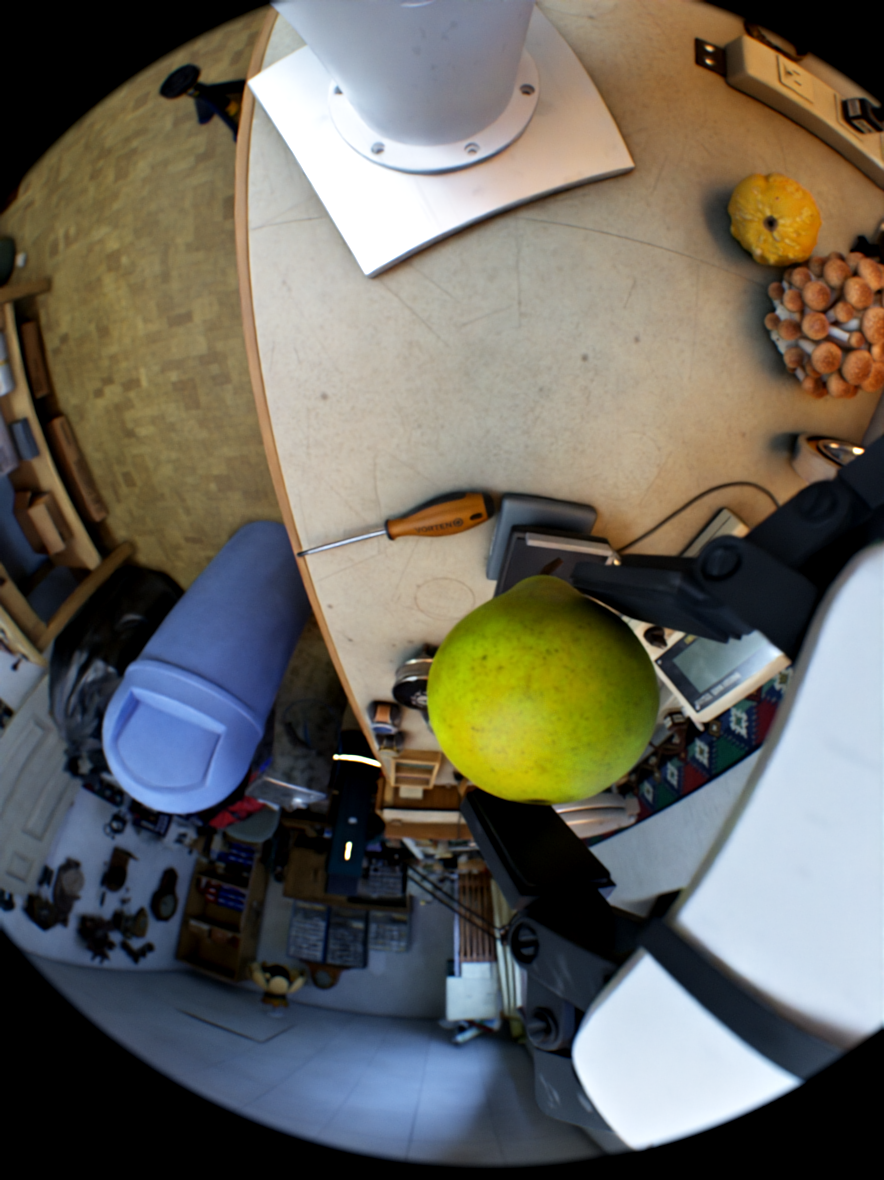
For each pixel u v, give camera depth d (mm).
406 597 370
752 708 416
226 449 1073
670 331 212
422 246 170
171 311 741
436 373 231
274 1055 572
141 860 1370
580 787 74
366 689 488
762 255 142
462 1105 437
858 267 108
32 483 827
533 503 285
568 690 72
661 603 69
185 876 1733
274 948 1704
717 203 148
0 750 602
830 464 194
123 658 1050
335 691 1380
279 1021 977
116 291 638
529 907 58
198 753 694
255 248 161
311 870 2149
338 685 1409
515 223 169
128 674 681
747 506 311
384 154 122
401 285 191
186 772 643
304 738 1157
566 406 250
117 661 1018
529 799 79
